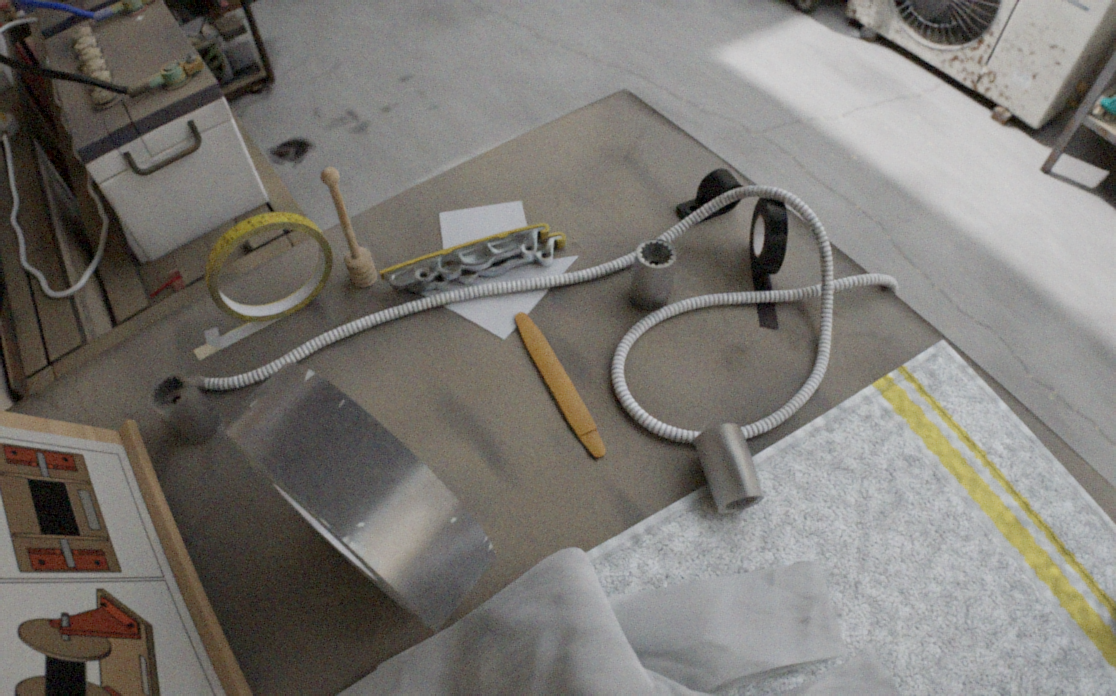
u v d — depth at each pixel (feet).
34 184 2.947
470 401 1.479
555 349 1.552
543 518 1.330
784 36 7.105
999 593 1.203
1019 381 4.593
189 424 1.362
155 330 1.603
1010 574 1.222
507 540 1.306
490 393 1.490
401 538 0.888
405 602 0.973
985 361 4.694
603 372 1.516
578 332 1.577
